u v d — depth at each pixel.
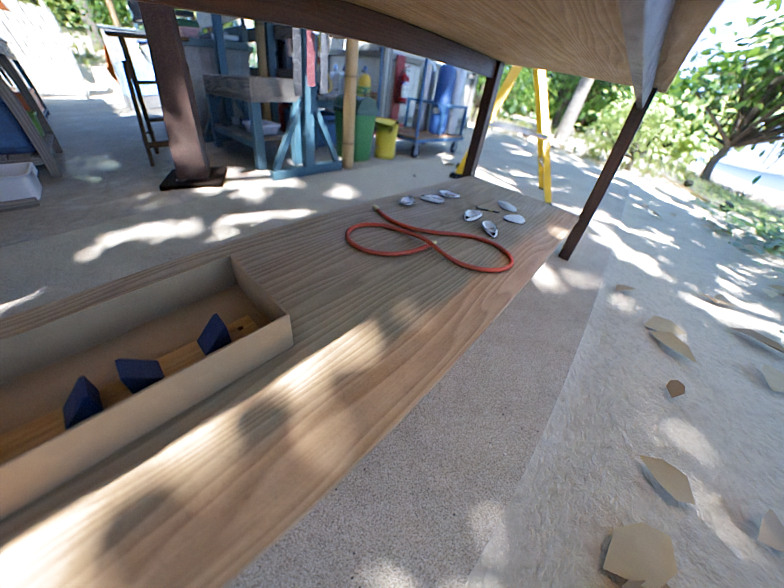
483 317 0.576
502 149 3.912
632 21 0.217
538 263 0.794
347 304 0.561
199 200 1.382
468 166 1.481
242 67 2.360
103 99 5.168
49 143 1.581
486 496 0.493
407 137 2.533
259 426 0.351
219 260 0.509
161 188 1.422
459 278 0.681
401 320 0.542
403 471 0.519
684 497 0.493
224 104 2.342
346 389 0.412
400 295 0.603
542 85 1.683
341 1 0.583
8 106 1.227
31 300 0.716
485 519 0.461
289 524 0.271
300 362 0.439
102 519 0.242
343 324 0.516
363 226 0.838
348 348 0.474
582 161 4.442
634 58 0.324
